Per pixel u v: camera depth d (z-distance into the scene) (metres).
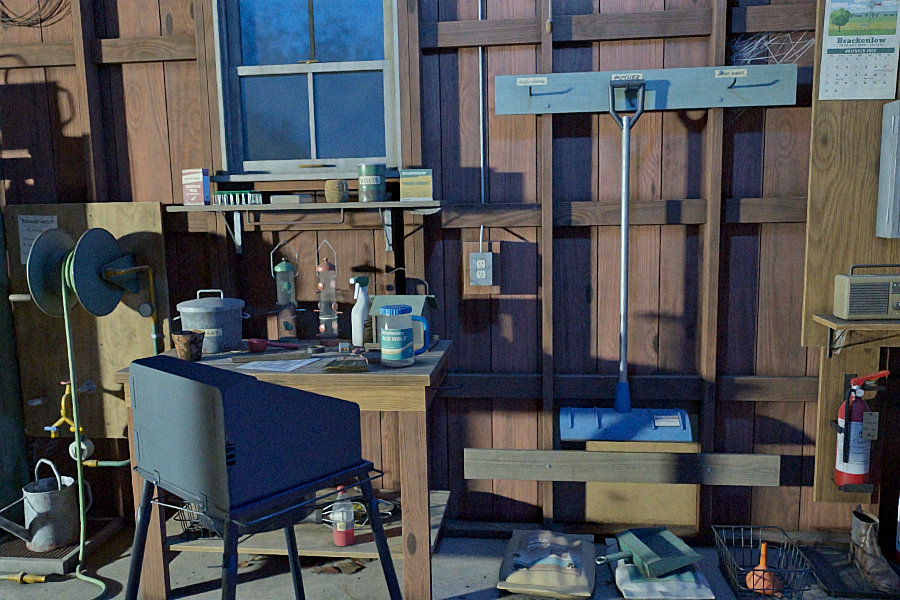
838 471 2.726
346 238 3.022
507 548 2.792
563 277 2.937
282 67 2.904
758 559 2.813
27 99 3.103
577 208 2.847
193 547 2.576
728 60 2.751
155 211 2.986
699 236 2.850
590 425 2.753
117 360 3.098
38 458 3.336
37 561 2.813
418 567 2.468
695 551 2.886
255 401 1.496
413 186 2.743
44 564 2.808
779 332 2.865
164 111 3.039
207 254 3.102
